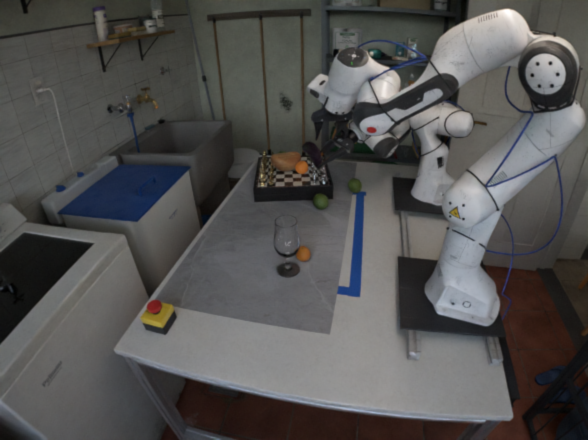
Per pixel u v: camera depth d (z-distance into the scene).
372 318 0.891
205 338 0.850
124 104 1.878
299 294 0.979
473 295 0.793
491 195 0.626
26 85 1.184
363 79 0.744
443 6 1.922
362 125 0.740
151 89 2.135
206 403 1.440
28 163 1.255
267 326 0.883
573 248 2.087
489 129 1.696
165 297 0.977
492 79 1.558
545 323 1.680
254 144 3.032
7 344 0.623
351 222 1.292
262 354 0.807
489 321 0.792
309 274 1.051
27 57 1.160
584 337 1.543
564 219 1.846
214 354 0.808
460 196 0.649
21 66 1.140
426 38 2.277
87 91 1.560
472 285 0.794
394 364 0.763
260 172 1.449
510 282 2.003
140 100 1.888
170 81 2.358
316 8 2.318
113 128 1.807
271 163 1.548
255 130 2.956
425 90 0.620
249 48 2.573
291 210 1.378
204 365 0.780
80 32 1.430
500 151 0.612
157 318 0.841
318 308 0.930
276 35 2.481
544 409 1.182
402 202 1.338
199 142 2.291
